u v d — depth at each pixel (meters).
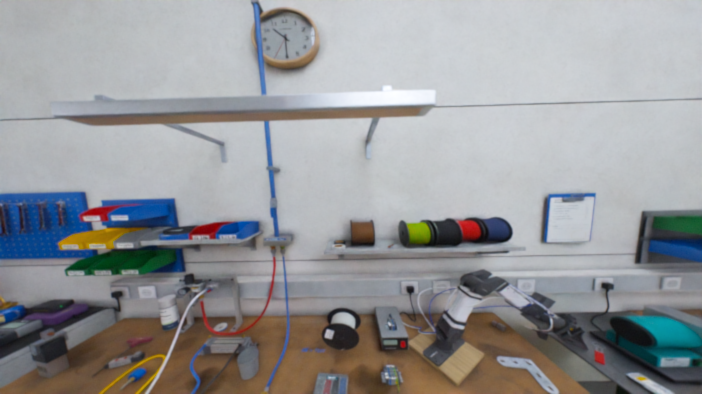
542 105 0.870
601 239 0.943
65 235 0.950
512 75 0.856
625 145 0.888
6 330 0.769
